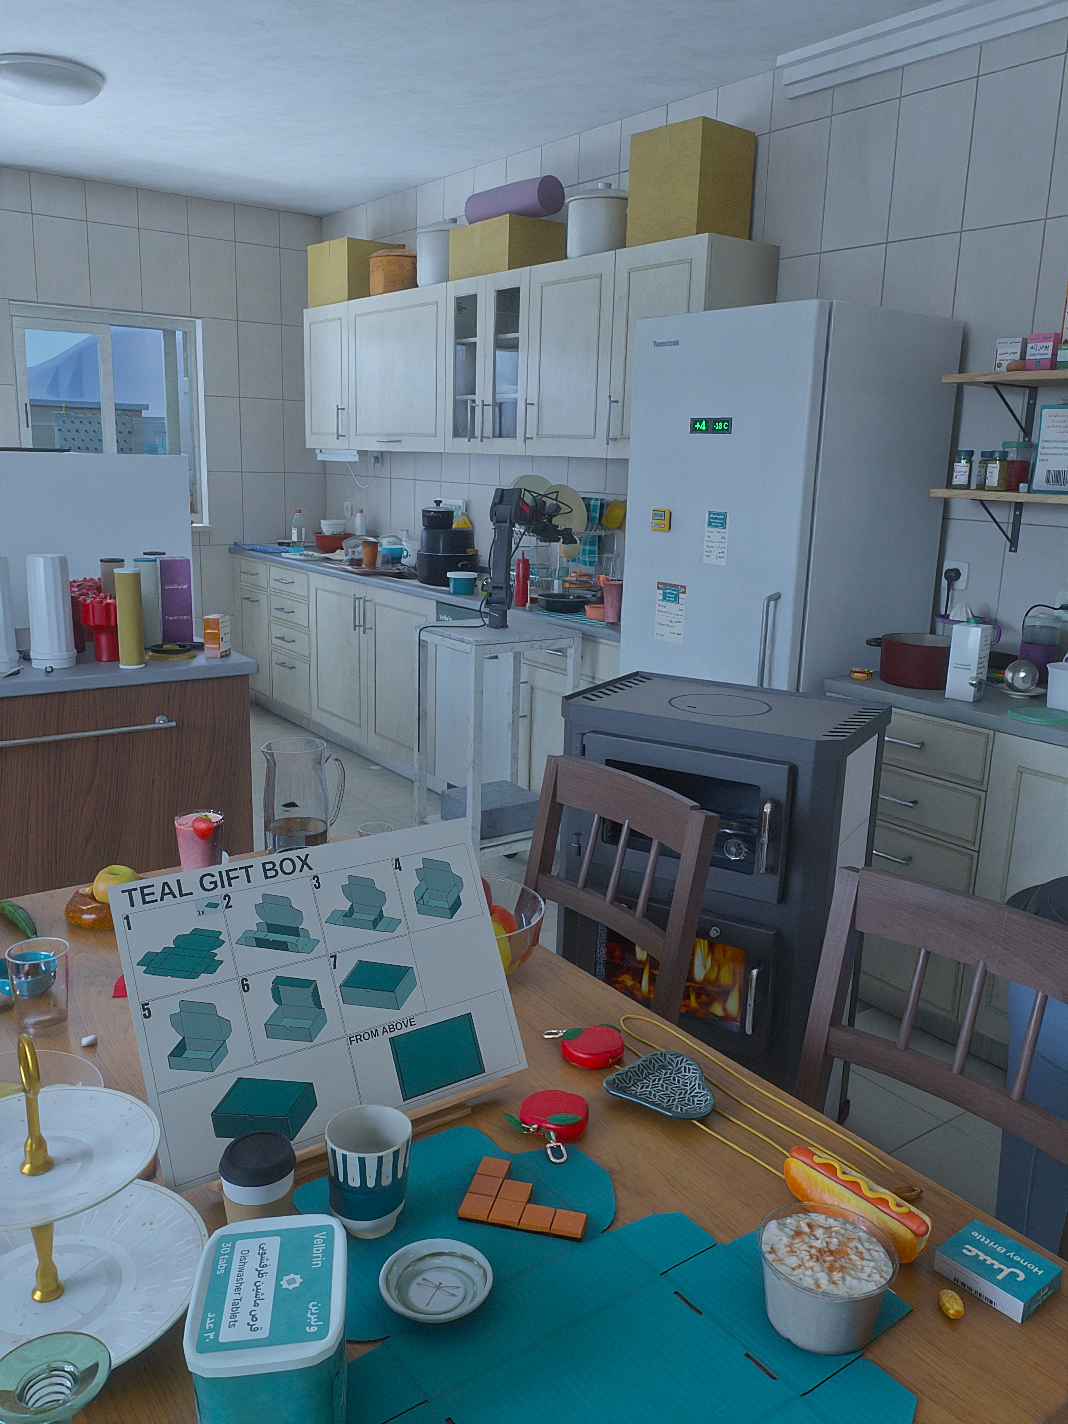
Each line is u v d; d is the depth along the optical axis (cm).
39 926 167.9
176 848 298.9
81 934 165.7
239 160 502.9
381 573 511.0
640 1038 140.5
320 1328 76.8
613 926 200.3
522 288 430.1
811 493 291.9
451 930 129.7
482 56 361.0
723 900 219.7
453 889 131.4
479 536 532.5
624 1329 93.5
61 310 563.3
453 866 132.2
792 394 288.3
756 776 208.2
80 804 281.4
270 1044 114.9
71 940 163.6
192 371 607.6
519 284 431.4
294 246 616.5
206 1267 82.8
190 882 115.1
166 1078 108.6
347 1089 118.0
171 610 318.2
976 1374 90.3
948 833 275.9
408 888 128.3
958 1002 279.1
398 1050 122.2
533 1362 89.8
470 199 463.5
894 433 306.9
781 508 295.6
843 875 158.8
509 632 361.1
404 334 503.2
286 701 593.5
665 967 185.5
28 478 350.1
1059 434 282.2
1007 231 307.1
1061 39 289.4
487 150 473.8
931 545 327.2
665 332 322.6
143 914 111.7
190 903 114.5
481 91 396.2
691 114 394.7
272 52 363.0
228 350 606.8
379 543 561.3
